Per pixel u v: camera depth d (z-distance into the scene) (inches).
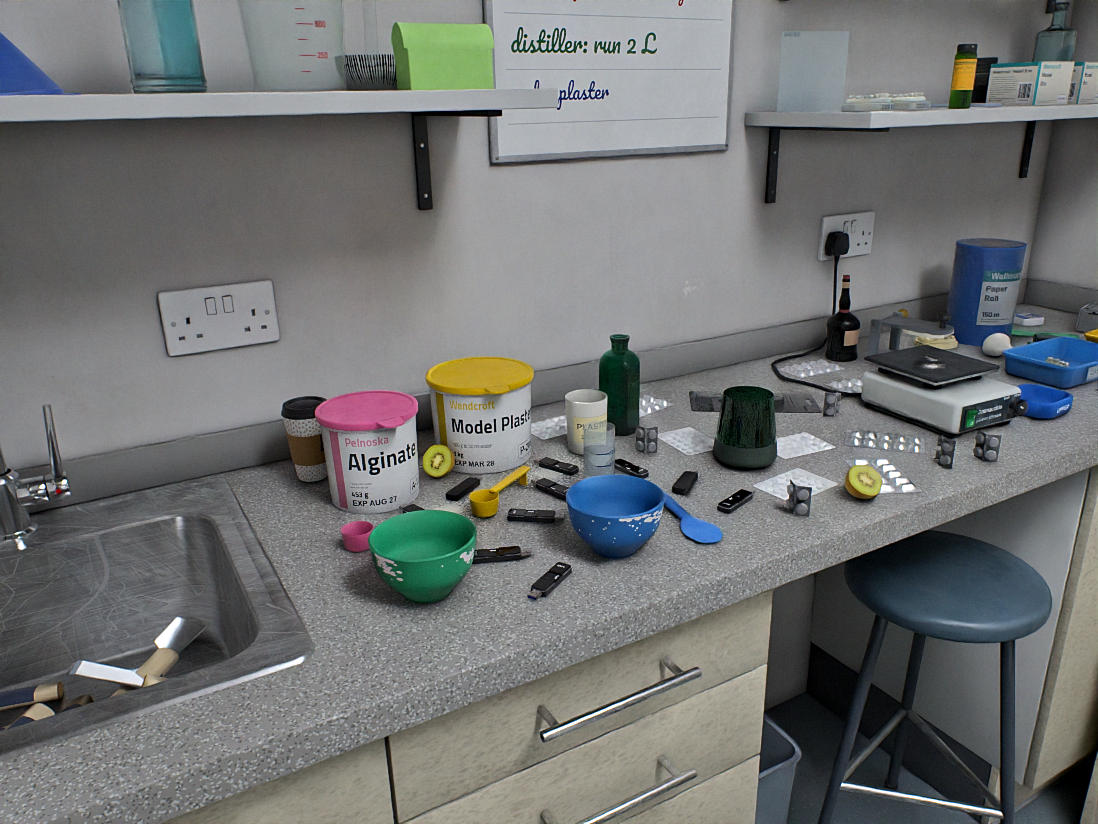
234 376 46.69
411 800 33.14
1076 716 63.02
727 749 42.51
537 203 52.92
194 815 28.57
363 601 34.94
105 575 41.54
